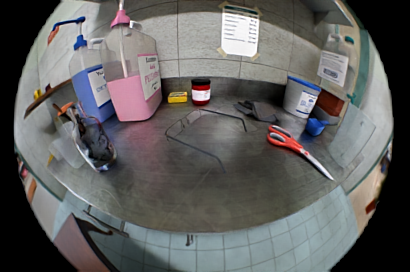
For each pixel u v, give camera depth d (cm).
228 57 37.6
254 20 27.4
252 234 56.5
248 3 22.9
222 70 40.9
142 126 27.1
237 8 24.9
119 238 44.1
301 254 25.3
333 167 14.1
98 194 11.2
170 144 22.1
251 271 29.2
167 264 36.5
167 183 15.2
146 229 58.0
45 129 36.3
